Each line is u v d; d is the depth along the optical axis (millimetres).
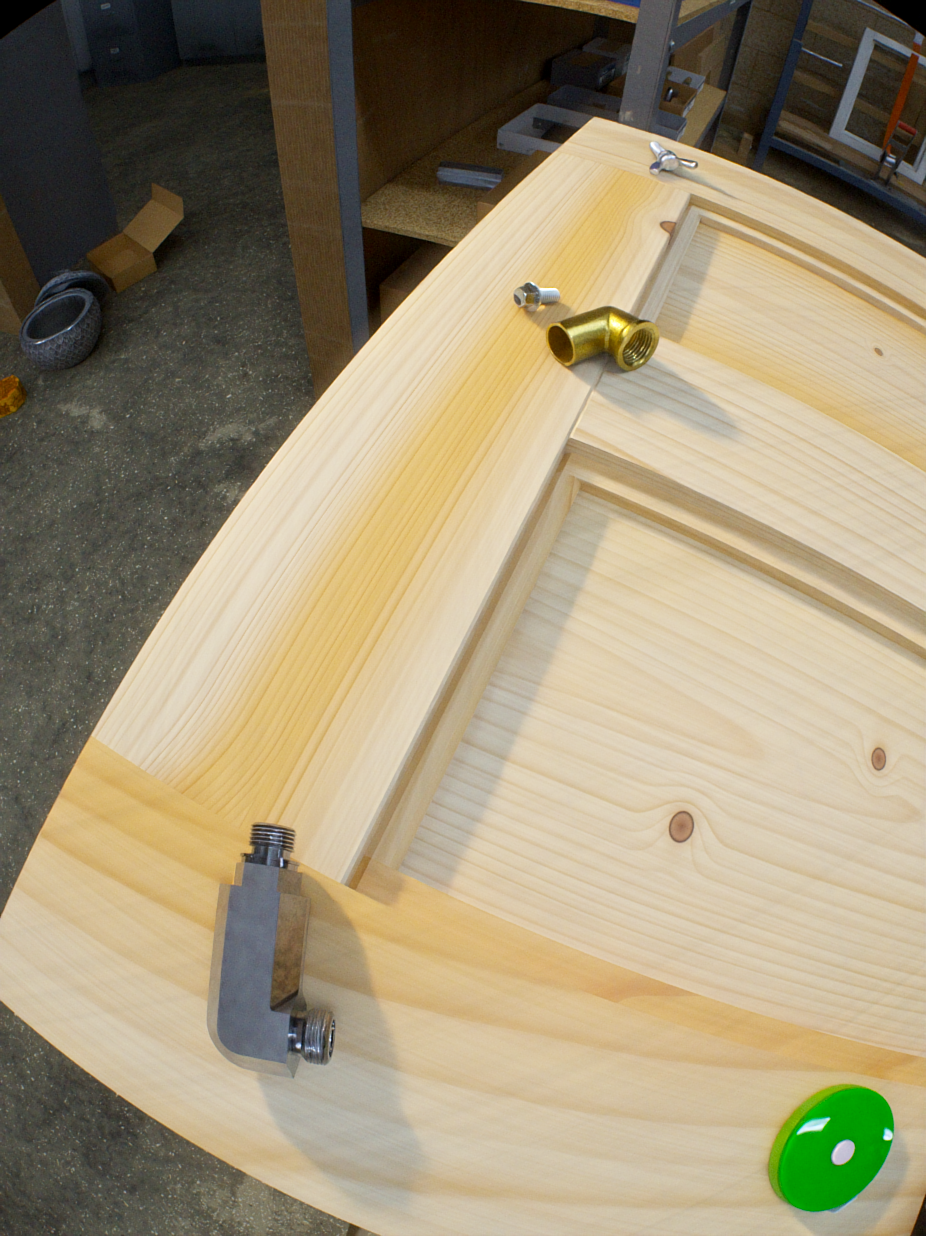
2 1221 620
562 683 243
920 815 226
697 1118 169
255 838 184
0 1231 609
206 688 220
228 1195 723
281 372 1334
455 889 213
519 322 299
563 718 238
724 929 209
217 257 1525
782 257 376
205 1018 177
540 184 363
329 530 246
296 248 888
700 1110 170
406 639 230
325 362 1113
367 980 186
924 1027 190
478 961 190
